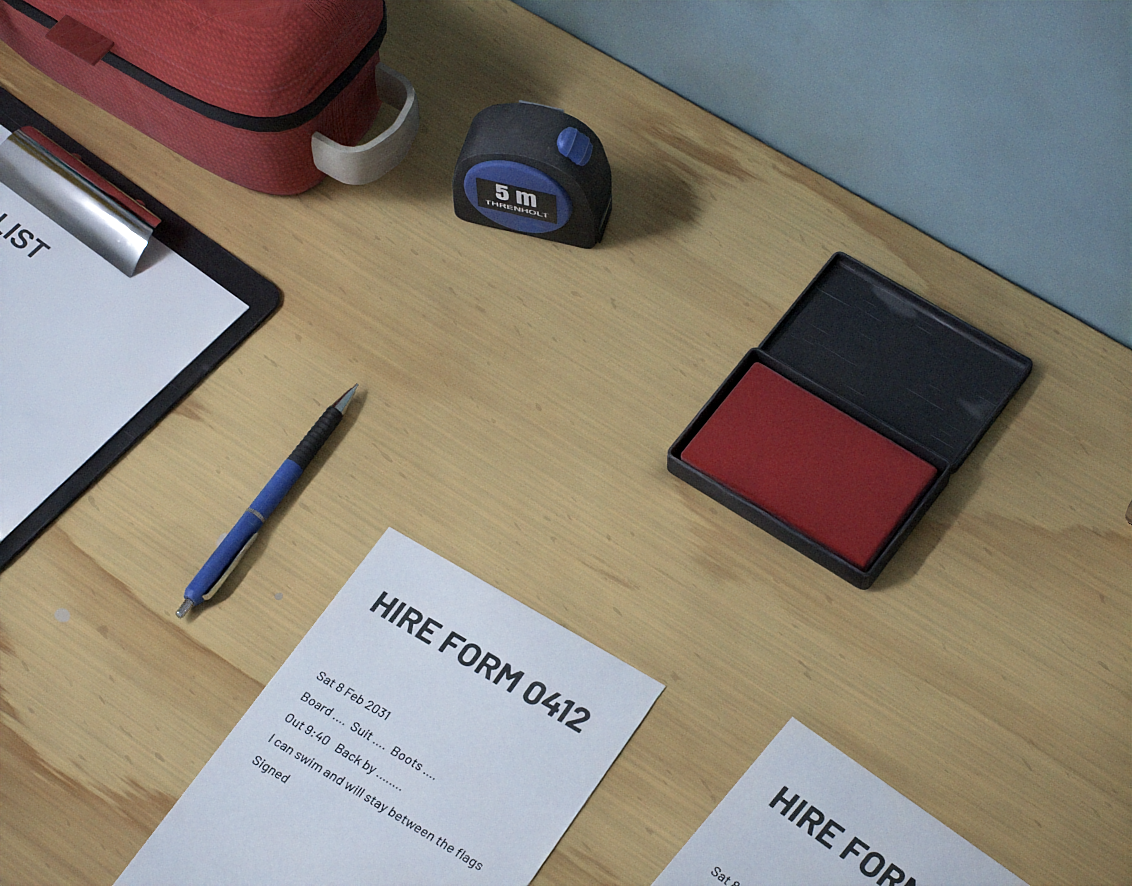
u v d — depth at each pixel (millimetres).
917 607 1231
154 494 1267
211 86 1274
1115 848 1172
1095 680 1211
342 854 1175
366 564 1245
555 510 1259
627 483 1265
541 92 1380
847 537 1233
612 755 1196
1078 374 1291
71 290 1319
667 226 1337
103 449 1276
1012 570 1239
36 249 1331
